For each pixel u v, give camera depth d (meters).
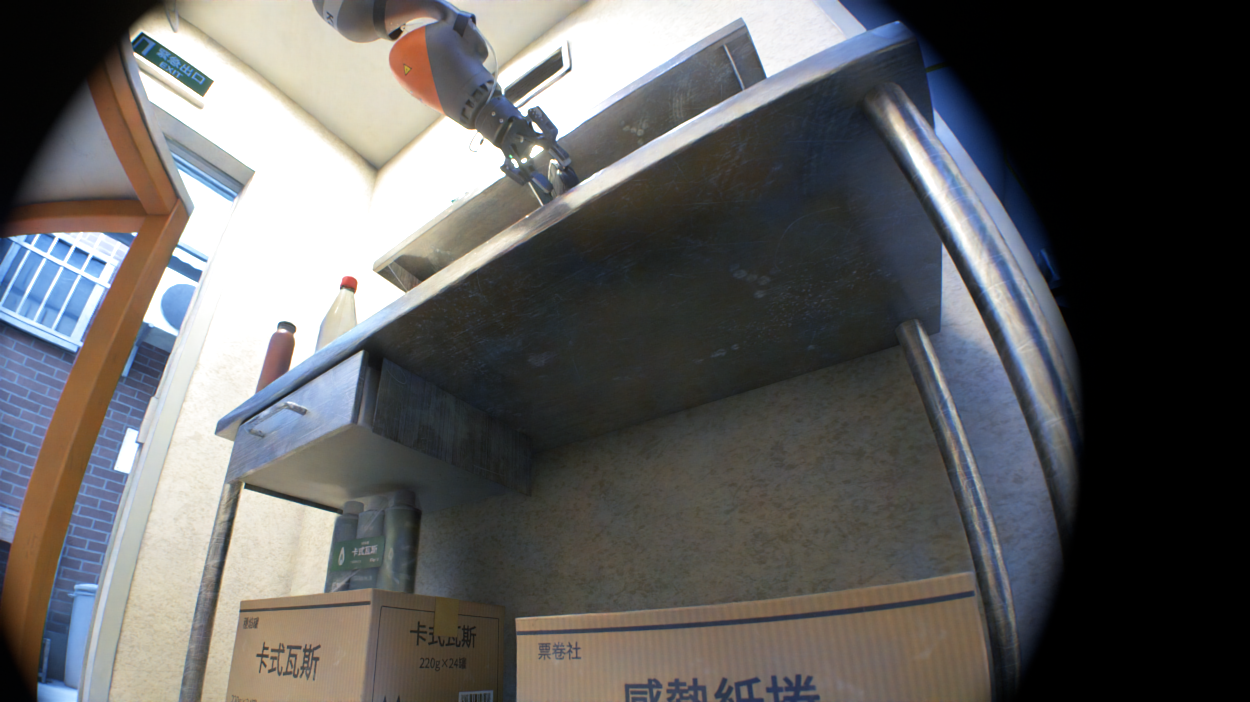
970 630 0.284
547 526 0.986
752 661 0.364
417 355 0.720
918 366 0.604
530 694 0.465
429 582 1.142
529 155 0.838
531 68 1.749
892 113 0.334
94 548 2.932
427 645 0.681
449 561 1.125
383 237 2.036
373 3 0.724
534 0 1.717
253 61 1.876
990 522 0.497
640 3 1.476
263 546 1.493
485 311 0.629
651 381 0.785
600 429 0.948
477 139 1.820
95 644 1.069
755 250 0.529
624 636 0.433
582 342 0.690
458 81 0.767
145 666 1.137
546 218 0.508
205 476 1.405
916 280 0.556
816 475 0.708
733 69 0.899
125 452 3.243
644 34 1.392
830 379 0.741
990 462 0.566
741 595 0.717
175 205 0.410
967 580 0.296
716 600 0.737
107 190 0.397
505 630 0.961
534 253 0.539
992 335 0.263
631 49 1.404
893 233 0.493
